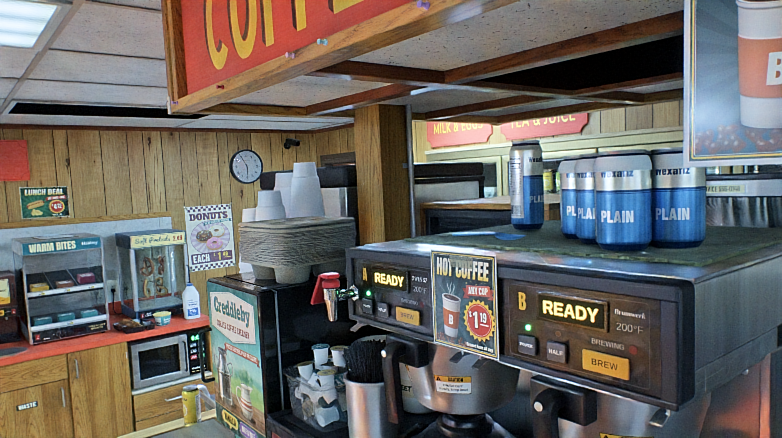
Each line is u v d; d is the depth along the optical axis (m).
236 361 1.337
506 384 0.842
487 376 0.820
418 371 0.852
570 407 0.606
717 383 0.575
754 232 0.824
